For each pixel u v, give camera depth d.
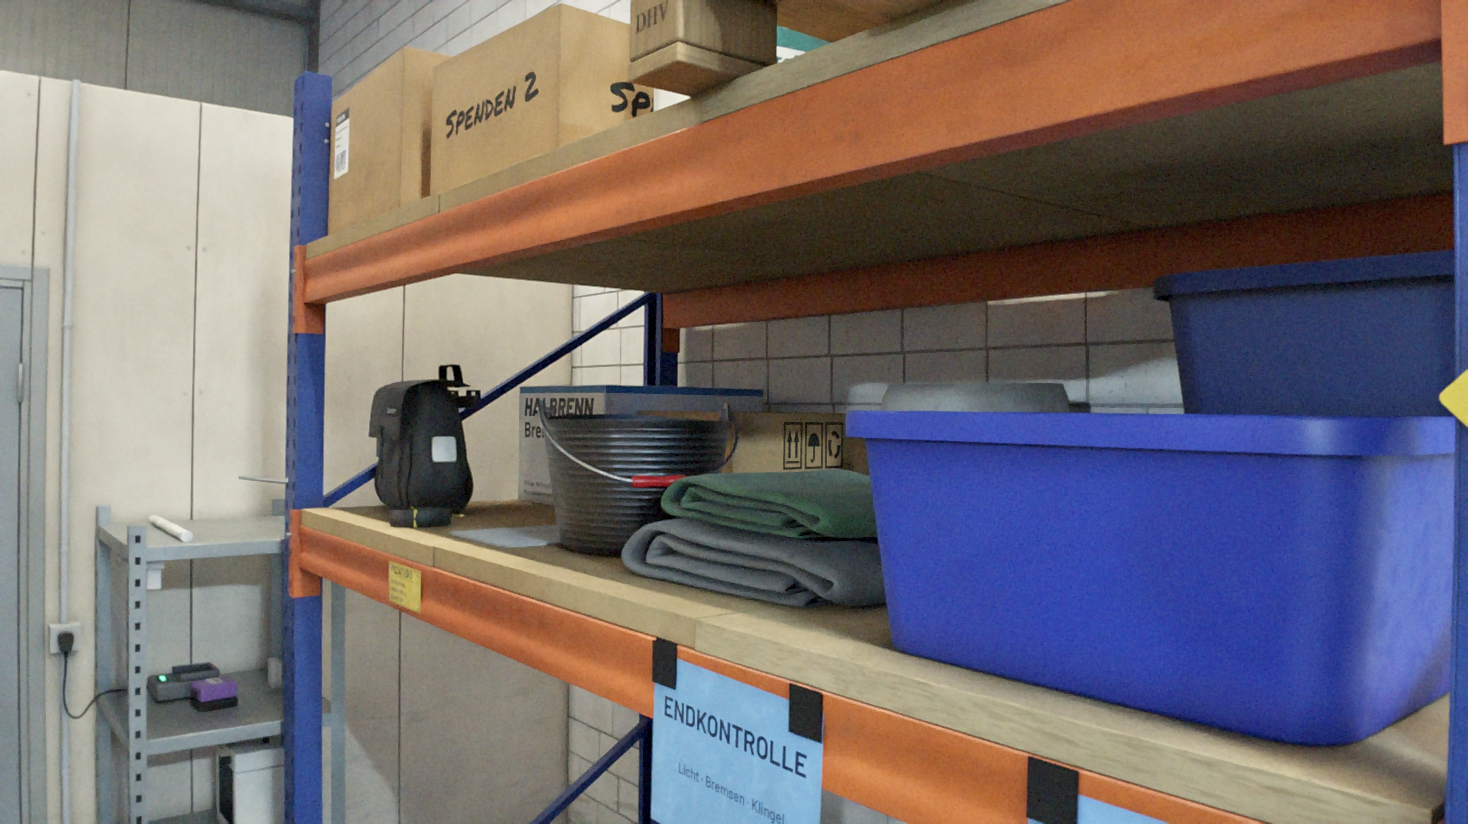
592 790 3.585
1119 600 0.852
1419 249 1.532
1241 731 0.780
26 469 2.672
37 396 2.689
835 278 2.514
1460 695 0.606
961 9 0.925
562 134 1.670
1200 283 1.324
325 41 6.043
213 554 2.438
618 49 1.746
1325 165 1.368
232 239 3.008
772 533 1.352
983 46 0.903
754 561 1.366
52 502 2.717
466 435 3.473
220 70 5.999
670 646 1.247
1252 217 1.733
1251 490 0.759
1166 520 0.814
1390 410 1.186
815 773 1.052
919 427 0.983
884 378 2.558
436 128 1.972
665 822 1.253
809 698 1.058
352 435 3.233
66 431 2.712
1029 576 0.921
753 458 2.155
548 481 2.607
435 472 2.277
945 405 1.933
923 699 0.947
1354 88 1.040
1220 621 0.786
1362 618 0.735
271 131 3.075
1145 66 0.783
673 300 3.033
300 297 2.417
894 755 0.974
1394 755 0.730
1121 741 0.792
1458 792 0.604
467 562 1.710
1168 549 0.815
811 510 1.300
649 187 1.307
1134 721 0.820
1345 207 1.616
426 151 2.074
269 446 3.075
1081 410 2.130
